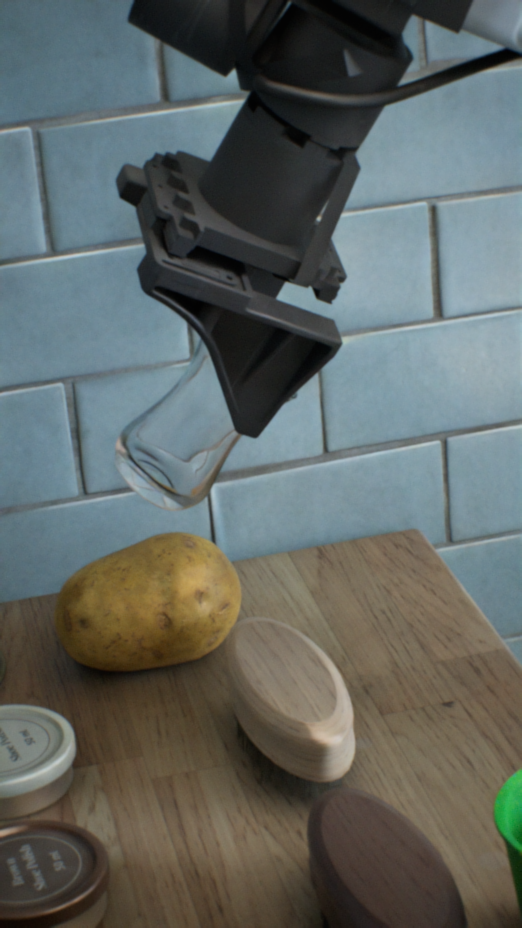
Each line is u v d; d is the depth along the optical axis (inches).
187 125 40.23
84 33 38.88
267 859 33.04
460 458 45.12
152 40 39.30
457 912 28.24
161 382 42.50
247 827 34.03
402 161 41.72
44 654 40.76
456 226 42.65
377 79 31.25
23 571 43.55
